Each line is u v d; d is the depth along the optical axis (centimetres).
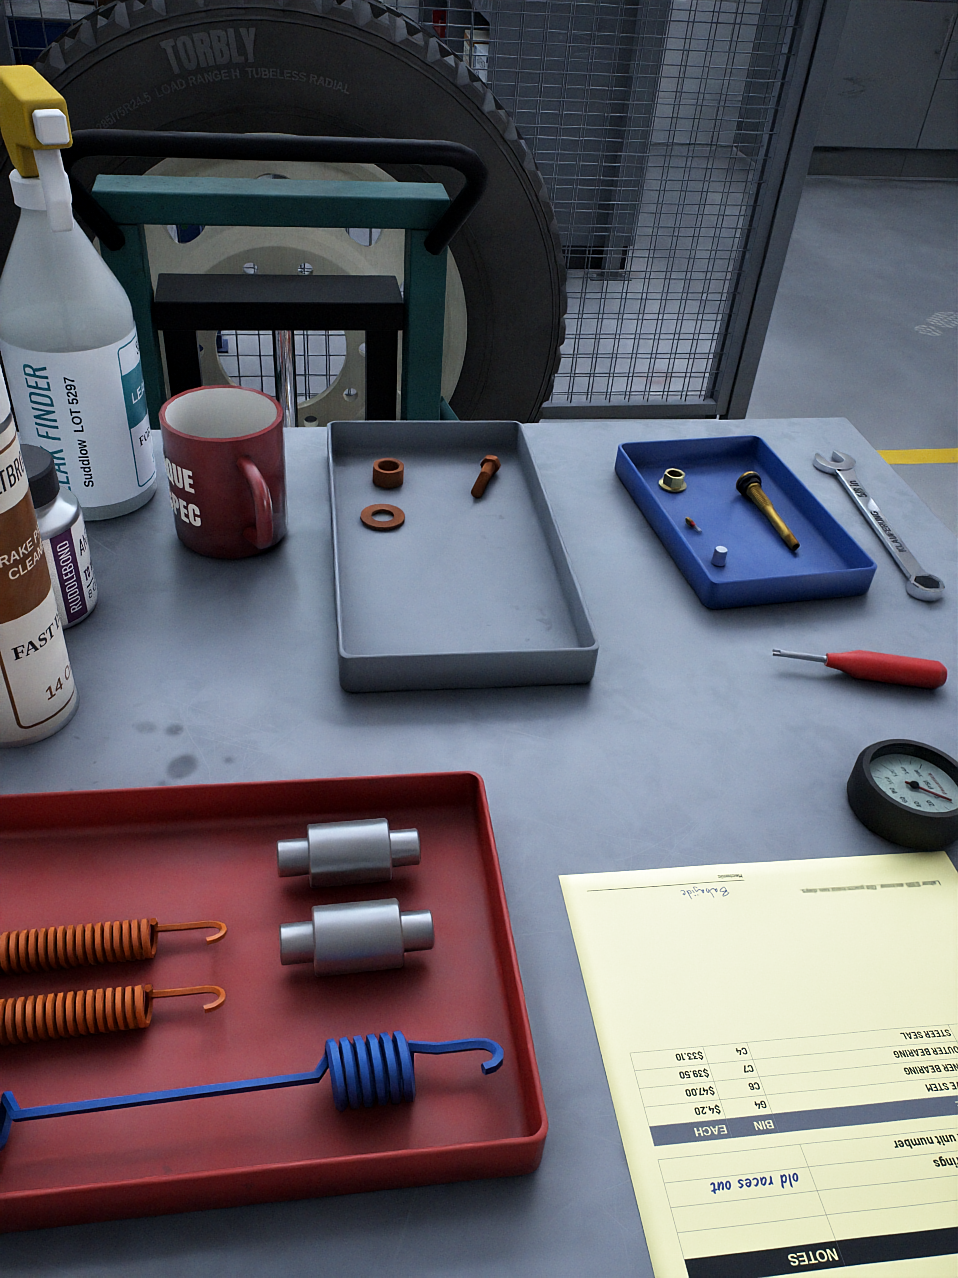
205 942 50.0
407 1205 41.8
